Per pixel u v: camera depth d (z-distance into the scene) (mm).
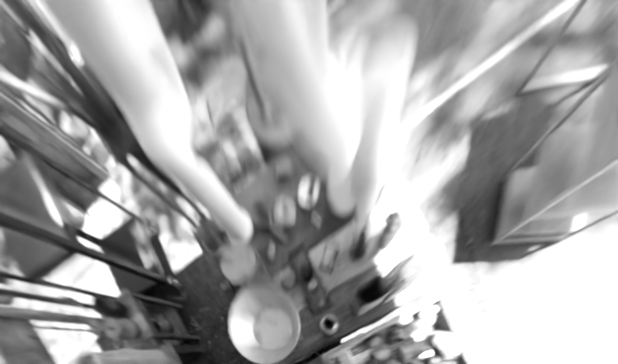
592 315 1109
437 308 593
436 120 1099
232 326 465
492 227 1130
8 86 1029
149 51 252
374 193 348
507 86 1020
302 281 588
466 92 1055
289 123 597
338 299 588
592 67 951
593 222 945
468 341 554
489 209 1119
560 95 988
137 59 241
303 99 202
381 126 252
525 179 1019
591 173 689
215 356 1632
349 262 565
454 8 1010
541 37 967
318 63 182
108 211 1592
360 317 584
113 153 525
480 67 1028
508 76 1013
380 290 493
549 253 1099
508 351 1218
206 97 1311
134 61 239
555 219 1022
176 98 320
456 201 1142
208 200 448
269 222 561
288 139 595
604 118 661
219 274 648
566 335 1147
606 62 940
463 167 1110
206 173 409
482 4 988
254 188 581
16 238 981
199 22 1245
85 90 433
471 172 1107
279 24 168
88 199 1610
